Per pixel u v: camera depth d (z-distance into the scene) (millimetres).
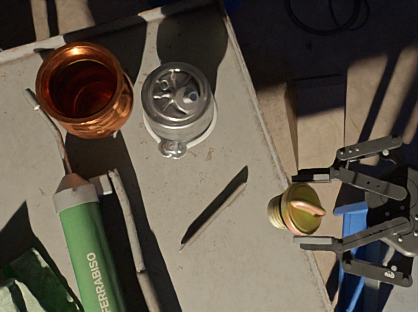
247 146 634
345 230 1239
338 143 1362
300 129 1333
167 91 524
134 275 590
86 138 592
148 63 665
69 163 596
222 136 637
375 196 367
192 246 599
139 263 571
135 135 638
